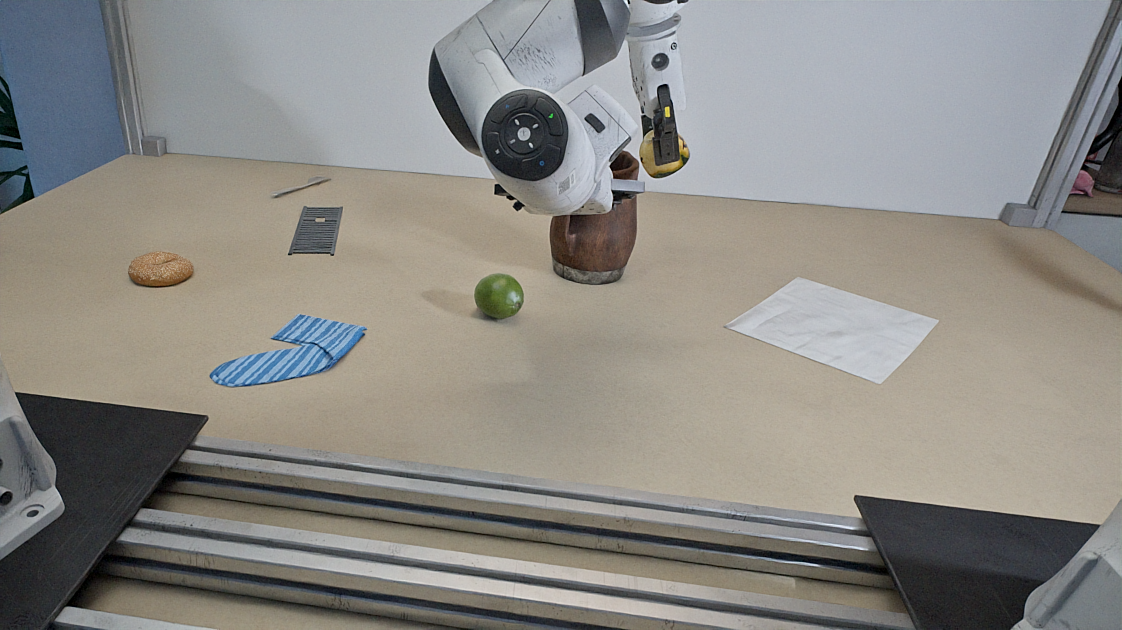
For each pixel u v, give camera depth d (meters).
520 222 1.374
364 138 1.611
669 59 0.889
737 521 0.627
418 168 1.624
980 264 1.275
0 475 0.565
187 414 0.722
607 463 0.755
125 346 0.925
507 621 0.558
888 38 1.375
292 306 1.039
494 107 0.601
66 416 0.712
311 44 1.536
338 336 0.948
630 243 1.118
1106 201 1.526
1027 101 1.389
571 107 0.729
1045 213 1.437
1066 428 0.842
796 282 1.175
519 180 0.612
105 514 0.598
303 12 1.509
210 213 1.355
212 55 1.577
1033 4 1.317
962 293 1.164
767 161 1.508
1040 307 1.128
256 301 1.048
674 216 1.436
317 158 1.648
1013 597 0.556
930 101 1.413
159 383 0.854
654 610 0.540
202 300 1.044
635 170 1.076
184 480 0.684
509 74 0.621
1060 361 0.980
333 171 1.614
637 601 0.547
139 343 0.933
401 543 0.646
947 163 1.459
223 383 0.856
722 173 1.532
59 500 0.596
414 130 1.587
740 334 1.014
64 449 0.668
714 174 1.536
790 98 1.447
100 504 0.608
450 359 0.927
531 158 0.601
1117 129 1.626
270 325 0.987
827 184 1.511
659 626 0.537
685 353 0.962
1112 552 0.471
